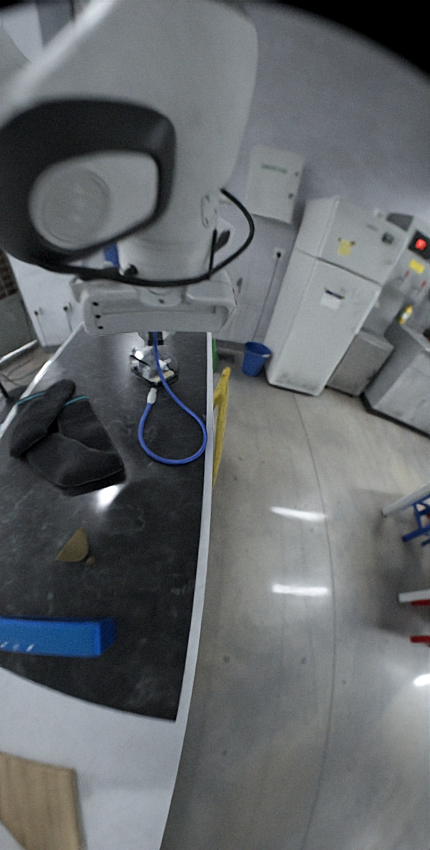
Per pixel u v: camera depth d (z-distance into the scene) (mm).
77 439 310
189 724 773
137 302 194
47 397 357
